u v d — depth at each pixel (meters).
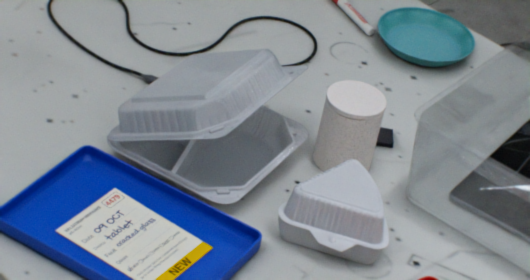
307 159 1.707
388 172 1.712
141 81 1.790
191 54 1.857
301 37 1.943
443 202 1.679
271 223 1.593
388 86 1.874
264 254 1.546
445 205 1.675
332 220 1.531
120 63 1.816
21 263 1.471
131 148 1.651
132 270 1.482
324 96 1.829
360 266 1.556
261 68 1.599
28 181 1.586
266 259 1.540
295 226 1.544
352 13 1.999
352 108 1.635
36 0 1.912
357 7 2.039
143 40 1.871
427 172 1.725
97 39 1.855
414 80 1.897
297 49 1.915
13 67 1.769
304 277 1.525
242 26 1.942
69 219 1.538
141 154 1.659
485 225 1.655
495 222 1.651
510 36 3.636
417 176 1.714
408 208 1.658
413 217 1.645
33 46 1.817
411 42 1.972
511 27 3.676
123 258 1.496
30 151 1.632
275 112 1.720
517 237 1.645
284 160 1.698
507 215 1.659
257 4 1.999
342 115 1.632
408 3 2.073
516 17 3.726
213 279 1.494
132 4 1.944
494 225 1.657
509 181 1.717
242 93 1.563
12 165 1.605
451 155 1.764
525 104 1.892
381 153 1.743
